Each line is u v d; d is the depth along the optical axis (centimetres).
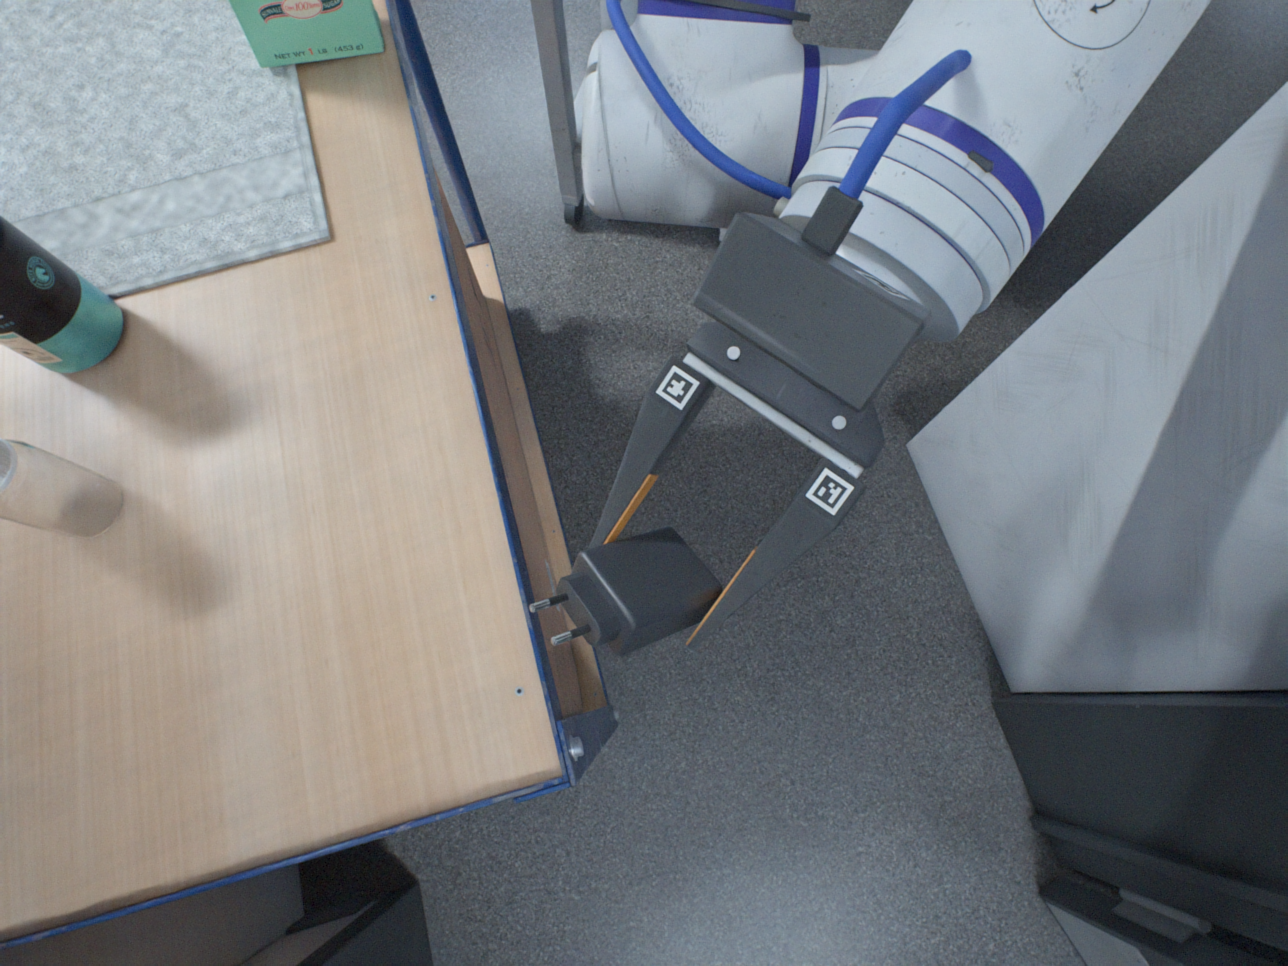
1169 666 79.3
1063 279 139.4
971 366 133.4
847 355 19.5
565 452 128.3
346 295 41.8
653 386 30.2
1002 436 98.8
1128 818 87.2
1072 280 139.3
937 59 23.5
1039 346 86.4
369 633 35.6
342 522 37.4
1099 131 24.1
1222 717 68.8
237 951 88.0
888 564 121.6
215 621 35.8
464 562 36.7
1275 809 65.3
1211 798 72.9
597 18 162.0
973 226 23.7
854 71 34.0
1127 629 84.4
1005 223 24.0
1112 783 88.5
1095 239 142.3
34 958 60.5
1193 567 72.4
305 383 40.0
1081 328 78.8
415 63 83.0
